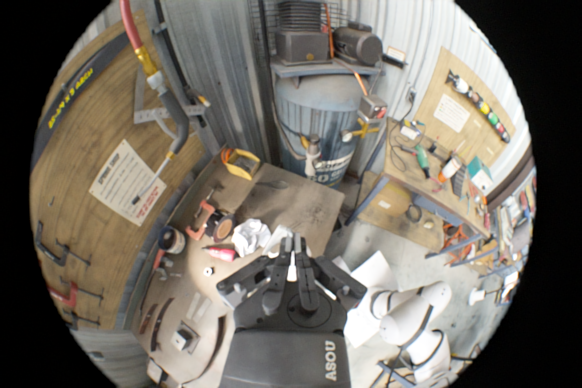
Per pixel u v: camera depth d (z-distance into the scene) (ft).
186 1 0.619
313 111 1.931
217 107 2.295
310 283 0.350
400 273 3.817
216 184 2.521
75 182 0.513
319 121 2.041
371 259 2.007
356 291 0.323
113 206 1.060
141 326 1.164
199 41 1.284
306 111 1.977
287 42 1.325
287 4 0.878
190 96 1.516
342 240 4.624
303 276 0.374
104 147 0.793
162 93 0.562
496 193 1.486
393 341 0.607
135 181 1.302
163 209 1.997
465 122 1.609
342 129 2.127
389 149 2.514
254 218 2.196
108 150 0.852
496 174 1.351
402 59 1.581
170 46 0.883
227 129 2.771
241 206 2.290
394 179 2.284
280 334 0.180
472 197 1.783
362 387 1.748
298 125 2.271
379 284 1.801
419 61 1.588
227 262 1.908
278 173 2.537
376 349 2.624
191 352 1.169
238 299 0.340
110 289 0.944
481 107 0.846
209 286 1.744
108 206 0.991
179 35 0.982
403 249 4.206
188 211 2.308
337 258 4.331
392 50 1.569
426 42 1.061
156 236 1.996
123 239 1.246
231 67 2.073
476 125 1.361
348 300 0.323
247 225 2.120
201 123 1.909
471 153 1.912
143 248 1.727
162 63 1.067
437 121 2.236
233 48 1.848
